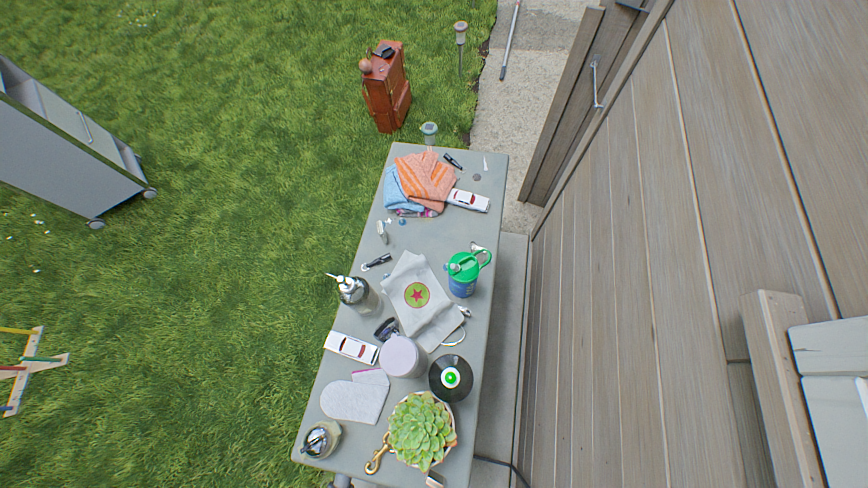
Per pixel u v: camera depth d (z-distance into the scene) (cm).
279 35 254.3
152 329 155.3
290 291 158.6
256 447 129.4
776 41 34.7
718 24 44.8
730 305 35.3
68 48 265.9
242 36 259.3
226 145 207.1
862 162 25.0
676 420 40.7
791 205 30.2
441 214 89.3
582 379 72.4
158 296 162.1
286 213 181.3
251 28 263.3
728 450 32.7
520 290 151.3
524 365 134.6
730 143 39.1
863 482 20.2
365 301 67.8
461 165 96.2
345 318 78.4
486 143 192.5
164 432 134.3
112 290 167.8
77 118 165.3
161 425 135.5
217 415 138.2
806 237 28.4
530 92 208.4
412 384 70.9
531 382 118.2
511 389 133.4
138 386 145.8
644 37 65.5
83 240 183.0
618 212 67.1
